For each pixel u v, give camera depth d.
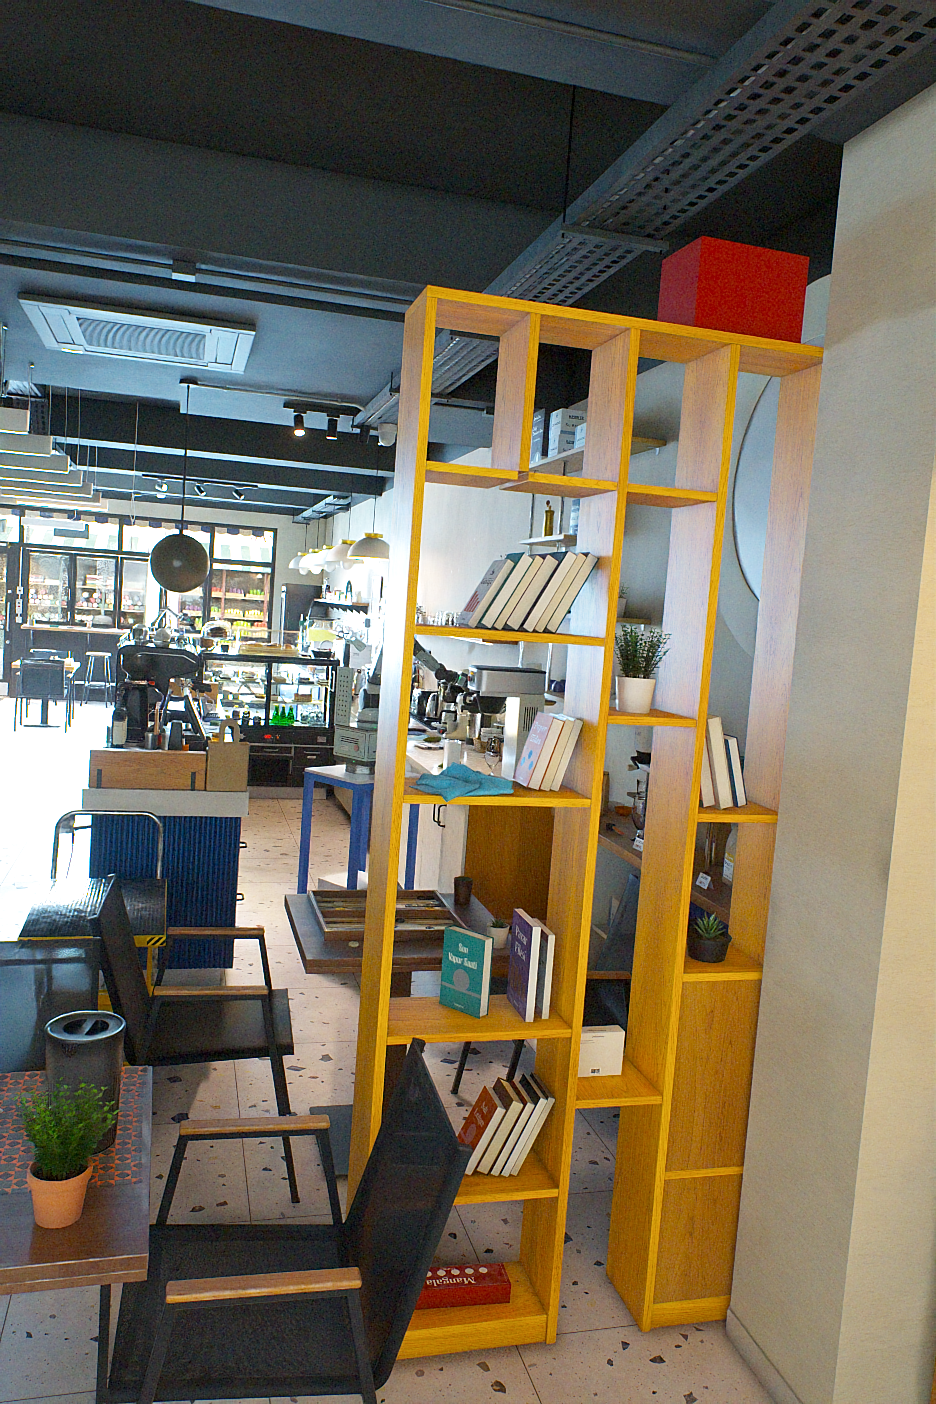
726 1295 2.740
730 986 2.652
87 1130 1.763
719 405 2.521
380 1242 2.099
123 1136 2.008
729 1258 2.731
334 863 7.159
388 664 2.495
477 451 7.849
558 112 3.114
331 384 5.696
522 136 3.289
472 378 5.841
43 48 2.959
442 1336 2.544
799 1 1.811
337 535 14.887
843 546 2.386
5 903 5.771
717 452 2.519
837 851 2.353
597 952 4.521
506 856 5.103
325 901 3.626
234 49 2.888
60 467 6.587
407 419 2.418
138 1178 1.870
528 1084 2.698
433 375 4.910
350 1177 2.650
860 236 2.381
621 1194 2.834
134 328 4.642
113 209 3.498
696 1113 2.663
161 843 4.286
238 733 4.680
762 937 2.735
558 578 2.496
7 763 10.003
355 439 9.258
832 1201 2.309
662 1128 2.636
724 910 3.342
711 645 2.541
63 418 8.621
